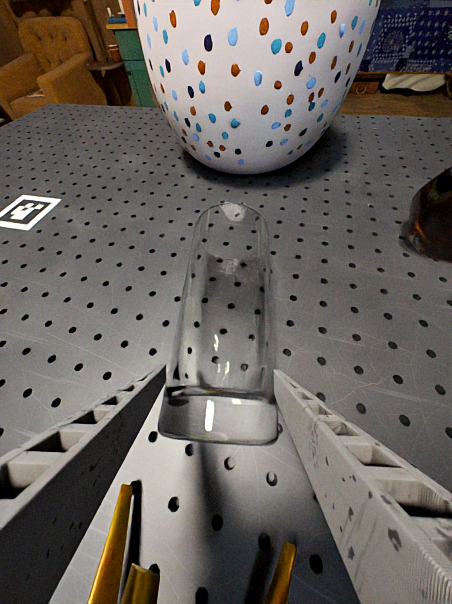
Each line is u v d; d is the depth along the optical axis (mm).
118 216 262
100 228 251
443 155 304
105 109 485
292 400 79
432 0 2281
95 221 259
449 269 194
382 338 162
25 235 250
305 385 146
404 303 177
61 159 356
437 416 133
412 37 2378
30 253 233
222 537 109
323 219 241
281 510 113
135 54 1669
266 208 257
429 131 347
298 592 98
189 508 115
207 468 124
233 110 204
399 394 141
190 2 161
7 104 1899
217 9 159
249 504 115
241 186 286
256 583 100
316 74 189
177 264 214
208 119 218
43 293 202
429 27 2315
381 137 344
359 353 156
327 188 274
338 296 184
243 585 100
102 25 1860
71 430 51
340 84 210
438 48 2401
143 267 216
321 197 264
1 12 1984
